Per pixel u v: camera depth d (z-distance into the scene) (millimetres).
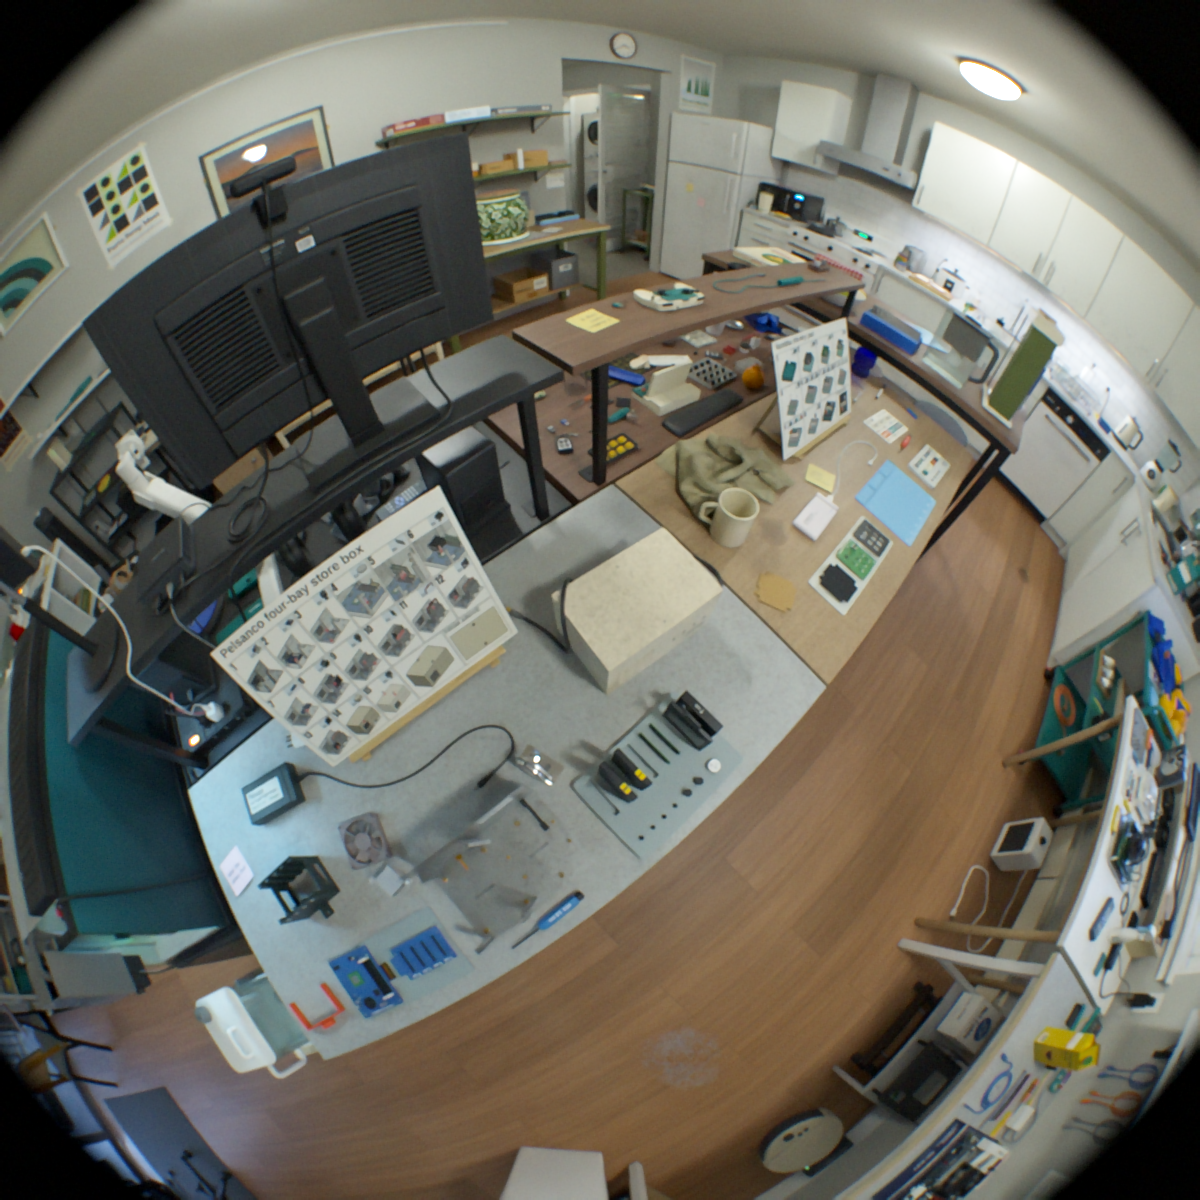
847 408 1077
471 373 641
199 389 331
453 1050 854
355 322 429
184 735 651
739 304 802
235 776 607
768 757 1382
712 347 1295
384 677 628
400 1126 618
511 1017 943
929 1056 524
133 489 461
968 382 1092
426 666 668
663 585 669
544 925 518
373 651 600
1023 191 808
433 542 595
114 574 1205
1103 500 1380
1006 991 621
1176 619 636
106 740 422
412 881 553
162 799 504
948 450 1072
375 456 547
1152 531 837
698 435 1025
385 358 500
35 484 934
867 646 1578
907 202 1684
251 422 417
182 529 457
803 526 869
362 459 536
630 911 1143
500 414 1098
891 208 1823
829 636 760
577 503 960
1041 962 592
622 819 601
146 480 485
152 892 334
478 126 1523
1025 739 1311
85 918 165
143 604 431
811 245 2205
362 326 443
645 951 1073
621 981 1020
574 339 691
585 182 4013
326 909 509
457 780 639
